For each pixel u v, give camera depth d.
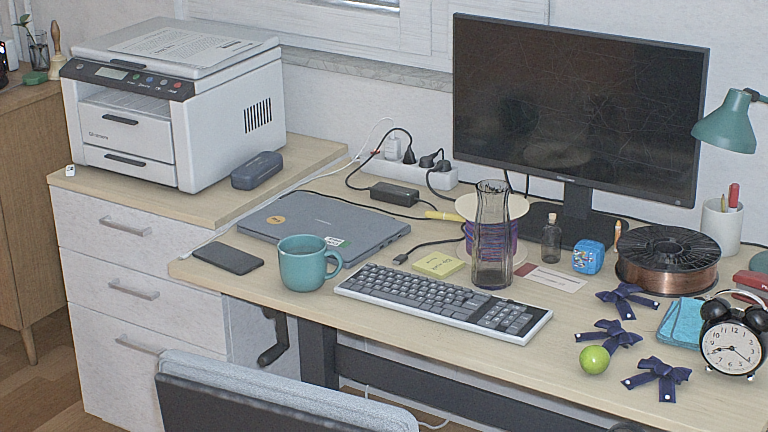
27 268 3.273
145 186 2.722
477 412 2.592
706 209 2.337
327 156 2.867
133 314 2.817
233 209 2.594
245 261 2.367
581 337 2.080
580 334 2.090
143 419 2.955
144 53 2.677
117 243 2.749
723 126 2.030
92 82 2.691
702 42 2.365
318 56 2.891
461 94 2.479
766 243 2.453
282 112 2.874
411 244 2.440
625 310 2.159
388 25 2.782
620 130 2.310
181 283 2.679
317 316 2.194
